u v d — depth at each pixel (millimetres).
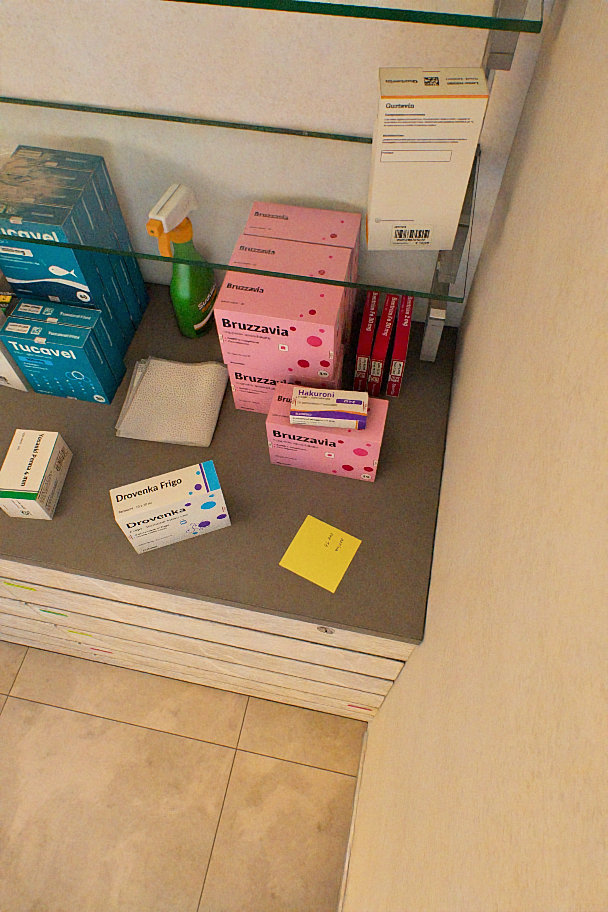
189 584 754
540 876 235
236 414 878
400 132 517
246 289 724
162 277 997
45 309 816
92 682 1593
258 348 755
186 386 890
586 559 245
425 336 807
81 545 782
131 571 764
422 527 787
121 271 876
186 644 1075
